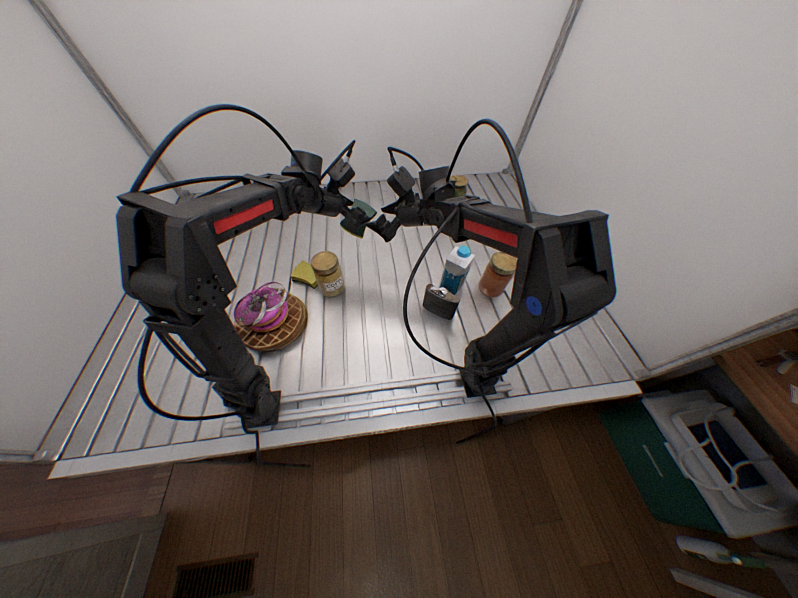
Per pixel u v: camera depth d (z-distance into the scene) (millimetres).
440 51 794
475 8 728
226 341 383
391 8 707
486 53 813
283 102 849
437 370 647
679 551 1109
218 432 566
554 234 264
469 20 746
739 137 457
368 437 1347
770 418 742
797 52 390
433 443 1333
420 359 663
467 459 1294
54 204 620
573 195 829
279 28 711
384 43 763
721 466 984
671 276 582
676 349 586
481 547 1112
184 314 305
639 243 643
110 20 661
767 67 419
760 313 453
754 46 430
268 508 1181
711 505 948
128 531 991
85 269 673
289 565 1077
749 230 456
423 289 790
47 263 595
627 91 635
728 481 964
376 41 757
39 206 591
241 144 935
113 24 667
